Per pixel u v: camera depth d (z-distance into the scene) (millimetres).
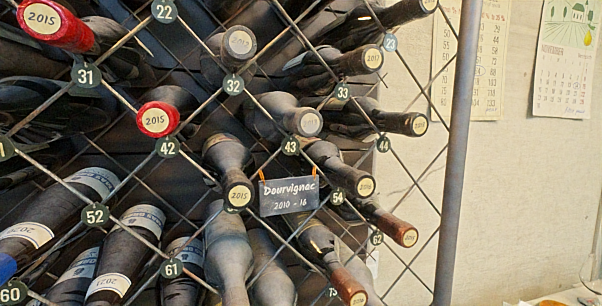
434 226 829
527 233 988
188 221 499
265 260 453
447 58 759
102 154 478
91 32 236
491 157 877
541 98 907
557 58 917
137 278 337
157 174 504
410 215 791
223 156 333
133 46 302
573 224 1079
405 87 728
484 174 876
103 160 472
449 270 420
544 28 877
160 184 508
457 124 397
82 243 477
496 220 921
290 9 466
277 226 532
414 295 837
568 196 1044
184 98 316
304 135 269
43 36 193
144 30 469
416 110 750
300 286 637
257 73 543
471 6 376
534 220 993
